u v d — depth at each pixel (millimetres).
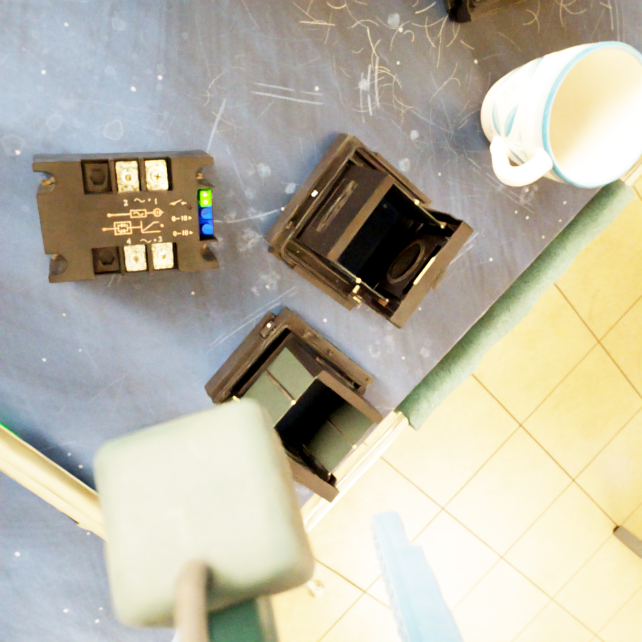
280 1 413
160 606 75
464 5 438
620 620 2094
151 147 415
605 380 1712
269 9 413
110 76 394
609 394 1735
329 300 495
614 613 2070
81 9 377
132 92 401
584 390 1697
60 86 386
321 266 474
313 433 490
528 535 1806
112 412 464
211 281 458
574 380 1672
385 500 1583
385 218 489
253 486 80
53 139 394
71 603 503
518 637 1939
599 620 2054
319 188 440
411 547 220
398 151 475
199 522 78
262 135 437
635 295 1649
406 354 536
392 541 227
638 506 1937
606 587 2010
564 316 1590
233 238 453
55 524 477
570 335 1617
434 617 177
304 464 450
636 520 1953
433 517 1660
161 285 446
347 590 1636
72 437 460
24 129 387
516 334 1556
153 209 388
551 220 543
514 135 427
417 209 417
